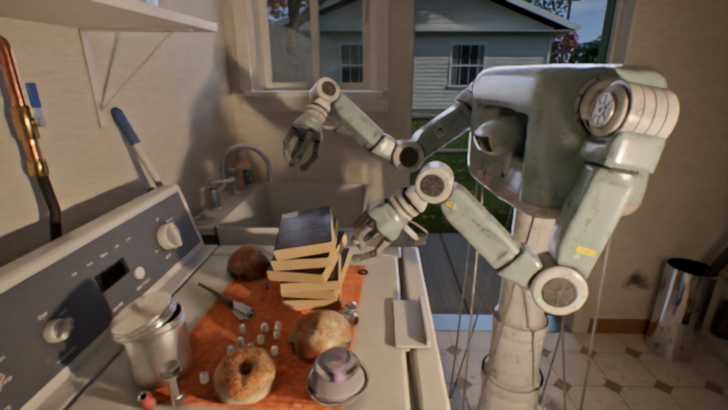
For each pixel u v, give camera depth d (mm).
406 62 1700
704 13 1613
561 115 681
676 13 1615
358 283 845
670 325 1878
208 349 642
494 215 3752
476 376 1821
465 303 2399
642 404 1667
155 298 573
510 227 3540
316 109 1006
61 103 822
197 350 640
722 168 1821
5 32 698
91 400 547
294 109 1768
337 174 1870
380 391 564
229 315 733
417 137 1108
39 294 575
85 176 891
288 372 593
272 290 818
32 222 756
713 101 1725
